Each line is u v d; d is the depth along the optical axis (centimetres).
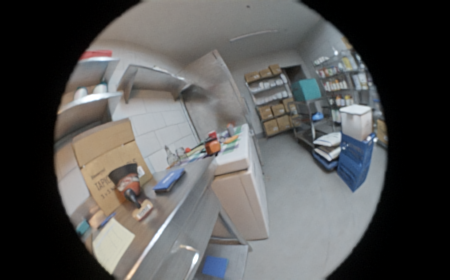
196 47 136.7
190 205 18.5
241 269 29.5
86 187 18.3
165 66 118.8
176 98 126.3
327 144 75.2
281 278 17.4
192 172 29.0
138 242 7.6
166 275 6.2
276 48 182.8
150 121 85.2
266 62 228.8
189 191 19.9
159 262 6.5
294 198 84.7
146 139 77.3
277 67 197.6
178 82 107.2
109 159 24.2
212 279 25.0
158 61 103.0
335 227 25.4
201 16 56.1
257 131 320.7
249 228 55.9
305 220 54.8
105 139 23.0
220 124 141.8
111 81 40.2
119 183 20.1
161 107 102.9
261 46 174.5
